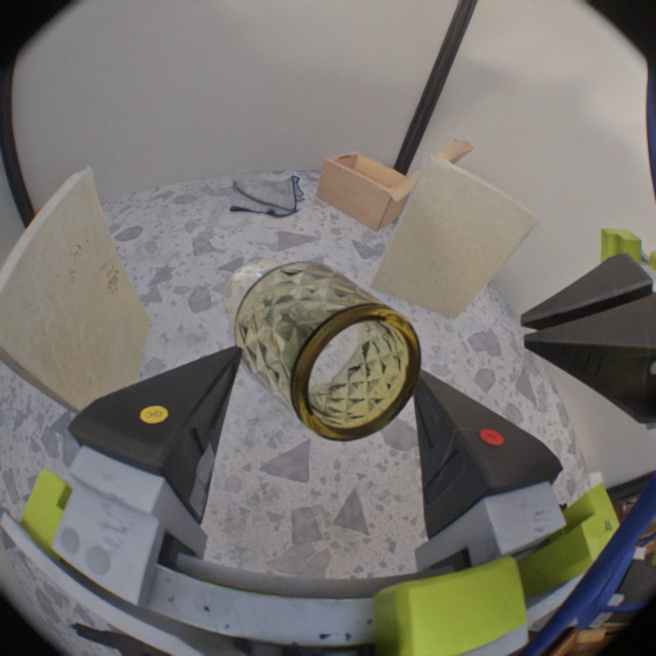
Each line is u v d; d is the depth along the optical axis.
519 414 0.330
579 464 0.297
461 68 0.328
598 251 0.253
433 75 0.382
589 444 0.294
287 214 0.449
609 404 0.260
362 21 0.251
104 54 0.124
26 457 0.142
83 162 0.292
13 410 0.160
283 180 0.514
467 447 0.053
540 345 0.066
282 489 0.230
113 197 0.402
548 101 0.213
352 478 0.249
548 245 0.344
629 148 0.118
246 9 0.180
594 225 0.246
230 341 0.302
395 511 0.236
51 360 0.105
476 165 0.430
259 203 0.454
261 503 0.218
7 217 0.194
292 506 0.222
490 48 0.233
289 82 0.359
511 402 0.338
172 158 0.407
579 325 0.057
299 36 0.268
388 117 0.488
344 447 0.265
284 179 0.524
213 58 0.258
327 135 0.498
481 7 0.153
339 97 0.418
